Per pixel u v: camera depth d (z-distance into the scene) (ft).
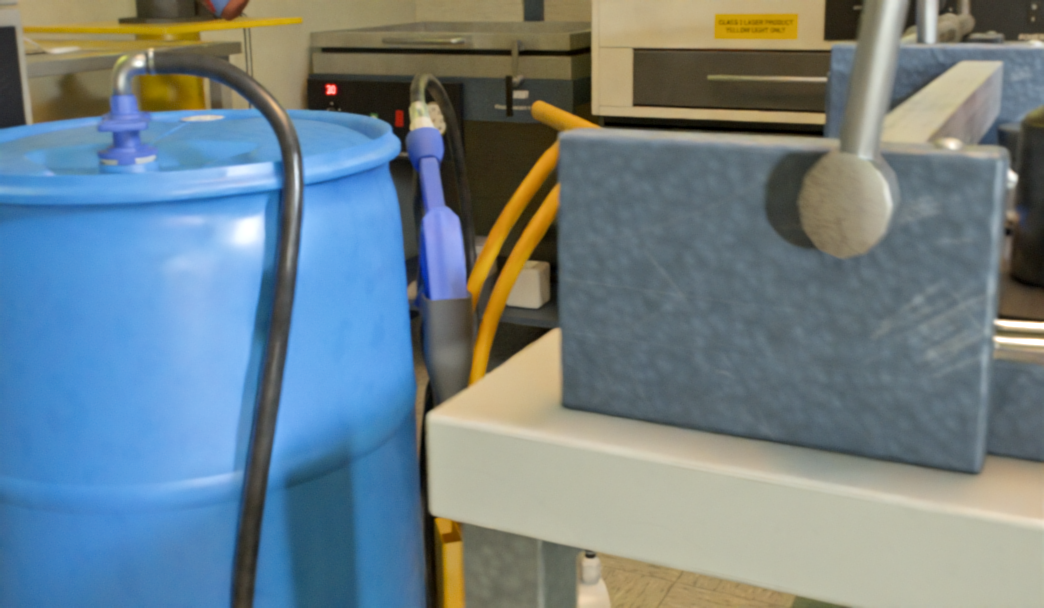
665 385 1.519
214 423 3.567
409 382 4.270
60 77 8.805
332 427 3.806
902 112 1.934
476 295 4.727
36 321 3.478
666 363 1.512
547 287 11.292
